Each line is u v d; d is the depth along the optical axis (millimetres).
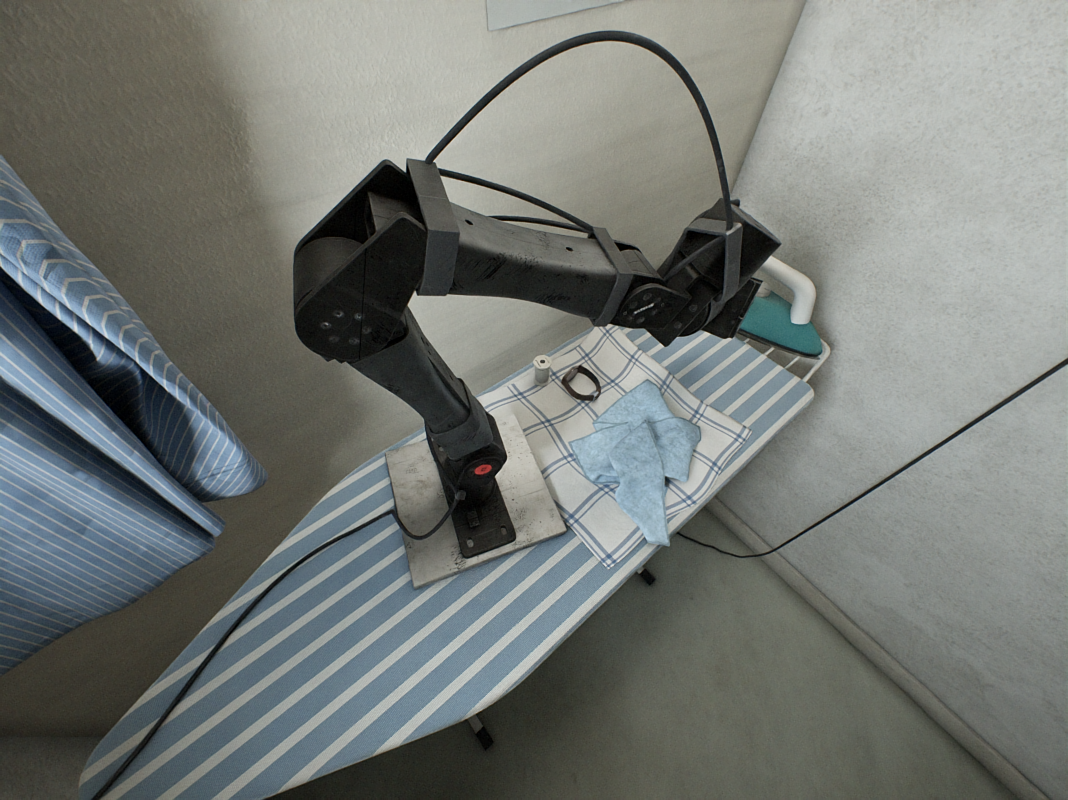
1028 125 604
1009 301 704
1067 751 992
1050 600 868
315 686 502
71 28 289
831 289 905
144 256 389
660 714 1225
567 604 563
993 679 1047
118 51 307
